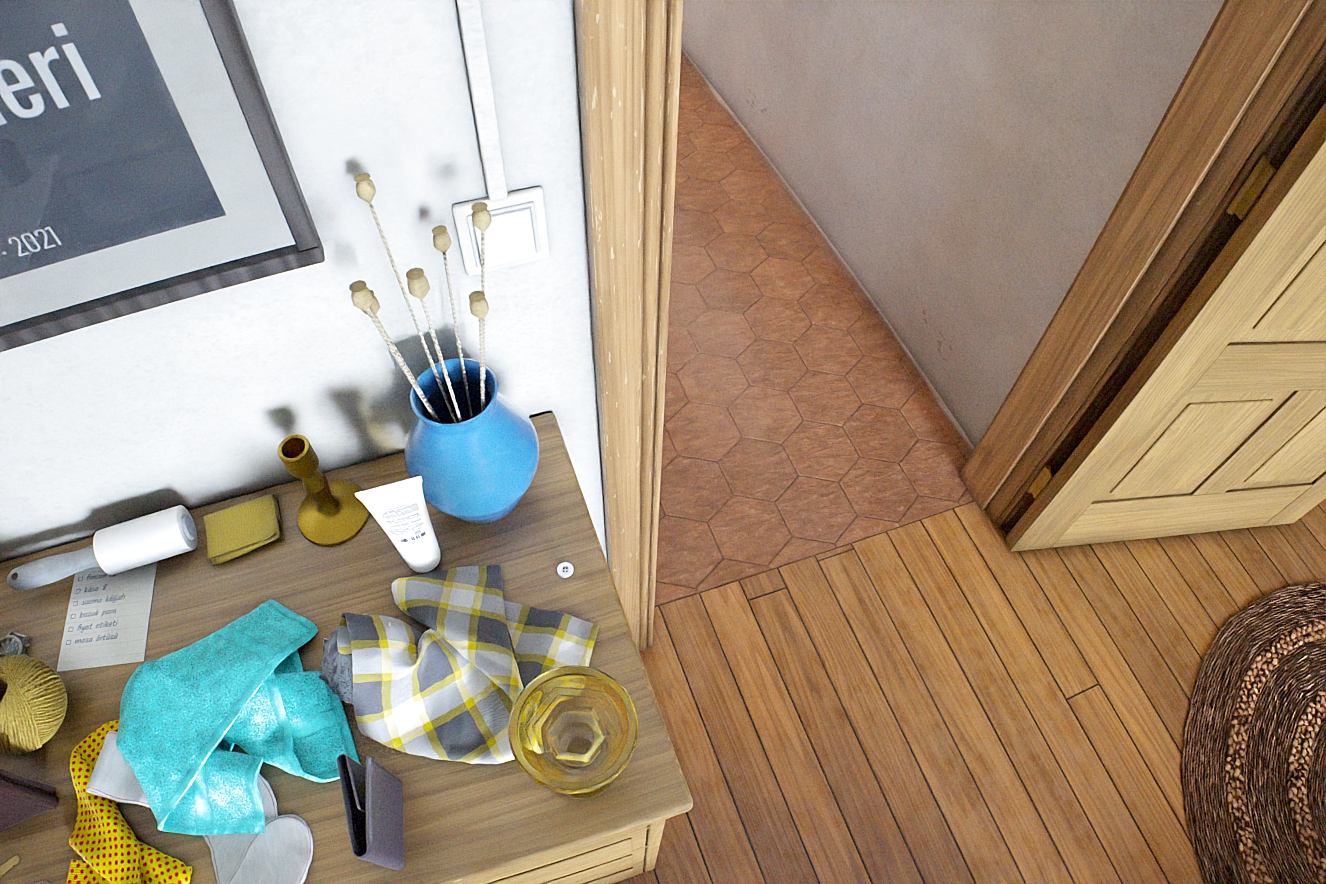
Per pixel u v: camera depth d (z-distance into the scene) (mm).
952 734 1578
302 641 748
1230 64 954
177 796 635
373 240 660
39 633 752
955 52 1629
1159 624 1713
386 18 512
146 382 690
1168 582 1777
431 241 683
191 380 708
